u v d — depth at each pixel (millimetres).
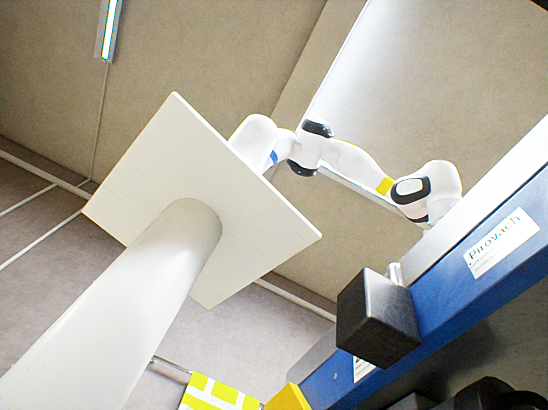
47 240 2584
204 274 639
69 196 3022
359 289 547
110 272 388
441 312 488
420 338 493
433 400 581
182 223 485
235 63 2460
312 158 1081
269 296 3204
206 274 638
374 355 519
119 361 314
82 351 297
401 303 540
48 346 297
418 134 2485
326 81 2408
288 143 1005
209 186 528
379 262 3187
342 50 2282
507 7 1995
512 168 507
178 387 2199
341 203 2922
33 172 3033
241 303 2982
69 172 3254
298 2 2181
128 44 2533
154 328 365
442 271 532
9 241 2438
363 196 2845
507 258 425
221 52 2438
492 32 2073
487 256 458
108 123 2933
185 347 2431
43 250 2505
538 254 390
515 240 427
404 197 848
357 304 527
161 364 2262
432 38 2148
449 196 789
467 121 2374
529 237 409
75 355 292
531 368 495
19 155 3126
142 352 343
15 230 2526
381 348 507
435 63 2220
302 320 3161
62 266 2477
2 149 3087
